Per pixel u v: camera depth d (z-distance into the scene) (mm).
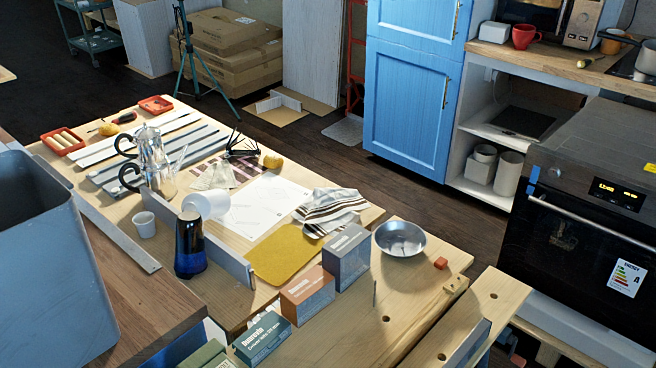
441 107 2633
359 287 1282
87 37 4235
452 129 2652
